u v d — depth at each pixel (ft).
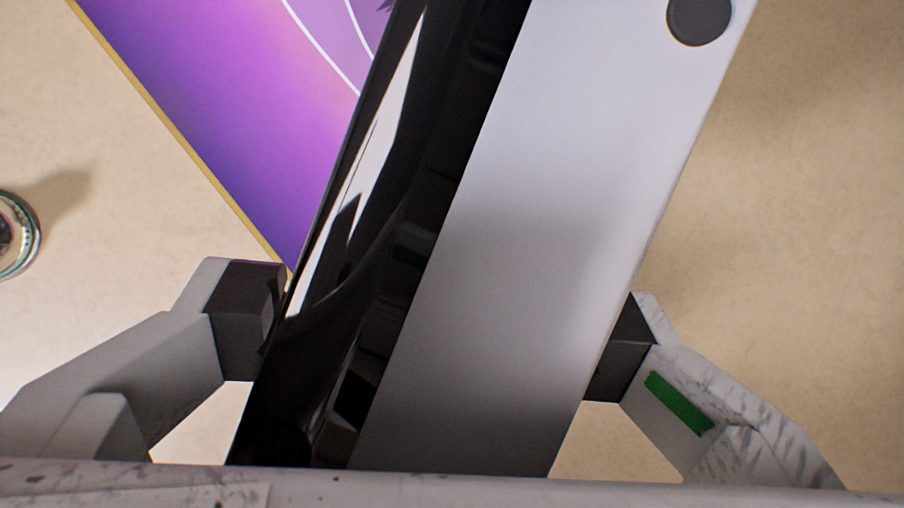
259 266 0.292
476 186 0.250
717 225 1.273
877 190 1.344
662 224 1.249
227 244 1.087
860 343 1.357
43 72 1.016
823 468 0.220
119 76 1.038
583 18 0.243
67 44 1.020
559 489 0.172
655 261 1.250
